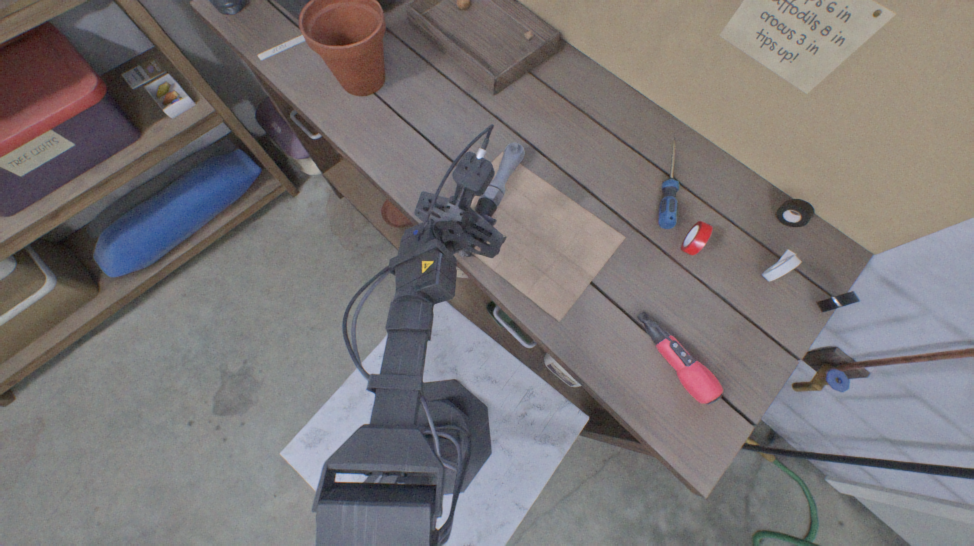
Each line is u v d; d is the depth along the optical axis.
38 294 1.190
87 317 1.375
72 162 1.057
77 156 1.055
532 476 0.695
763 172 0.727
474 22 0.863
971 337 0.676
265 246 1.602
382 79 0.791
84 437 1.337
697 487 0.551
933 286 0.664
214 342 1.459
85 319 1.372
